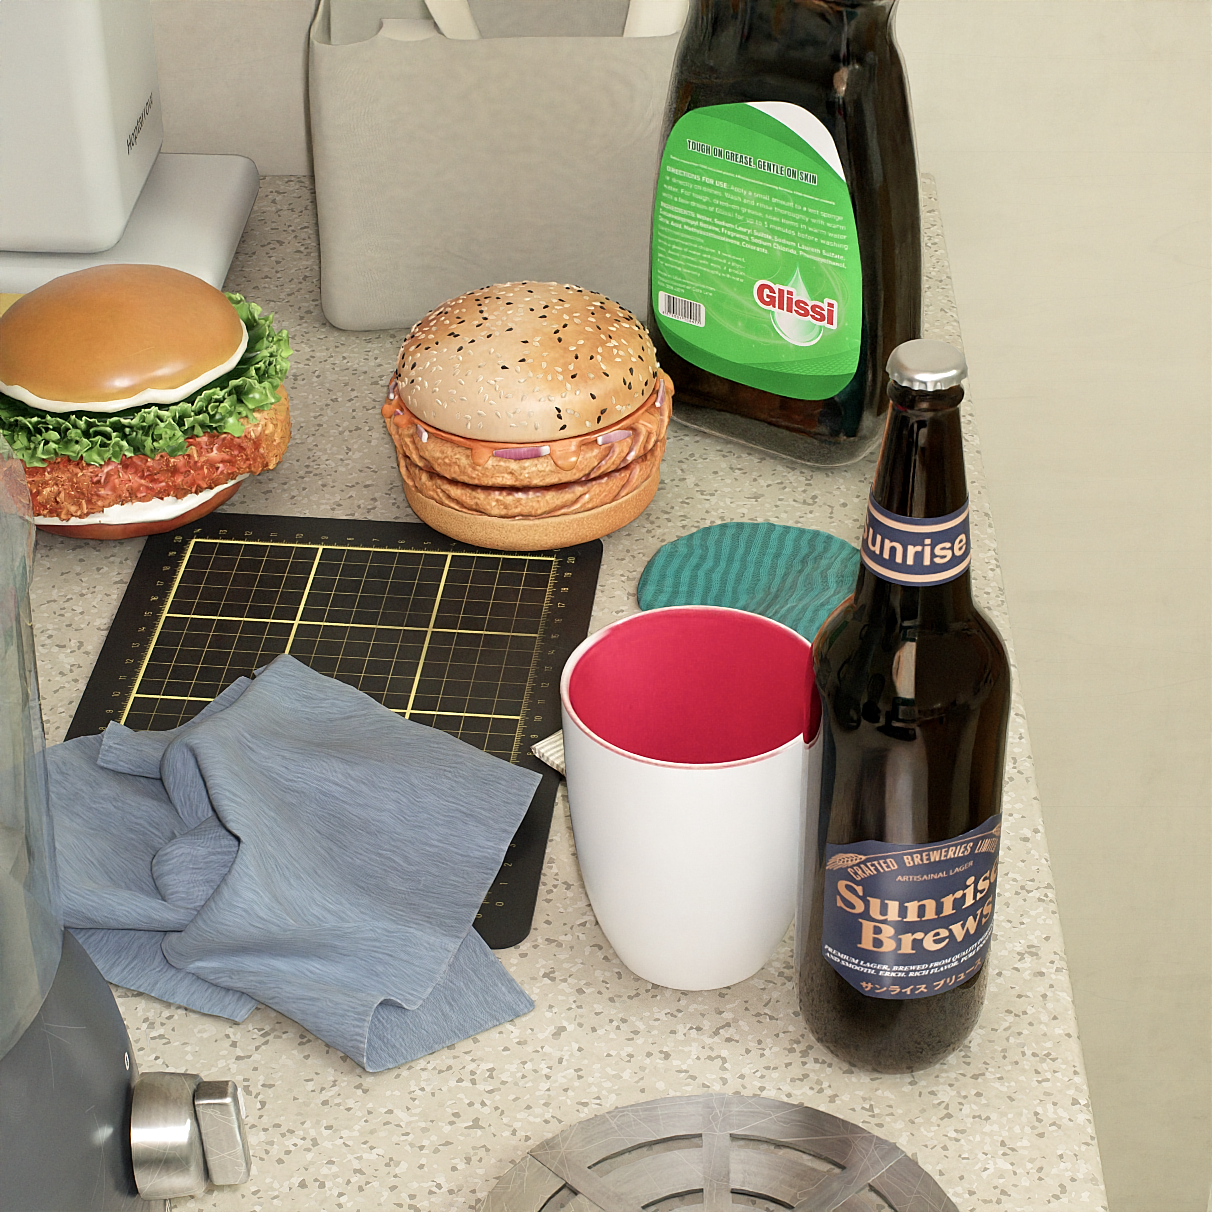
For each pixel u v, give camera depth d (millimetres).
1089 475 1528
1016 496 1535
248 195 1352
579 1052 932
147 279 1147
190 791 995
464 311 1148
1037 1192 882
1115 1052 1758
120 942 971
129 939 971
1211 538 1549
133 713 1072
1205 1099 1779
